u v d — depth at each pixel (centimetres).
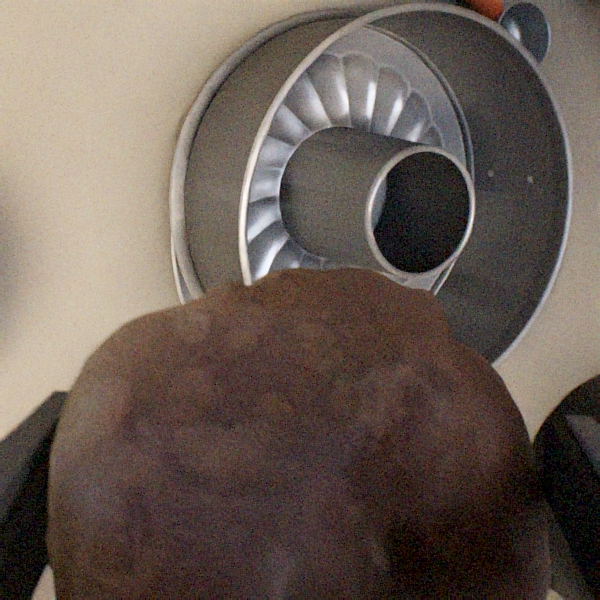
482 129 46.3
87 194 40.5
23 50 38.5
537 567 8.7
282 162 43.2
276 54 38.8
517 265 44.2
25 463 8.2
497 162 46.0
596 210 55.2
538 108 41.8
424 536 8.2
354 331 8.7
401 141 39.1
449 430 8.6
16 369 40.1
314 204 40.5
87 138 40.2
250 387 7.9
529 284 43.0
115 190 41.1
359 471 7.8
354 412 7.9
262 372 8.1
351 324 8.7
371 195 37.0
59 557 7.5
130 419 7.7
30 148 39.1
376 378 8.2
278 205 43.3
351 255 39.6
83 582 7.3
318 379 8.1
